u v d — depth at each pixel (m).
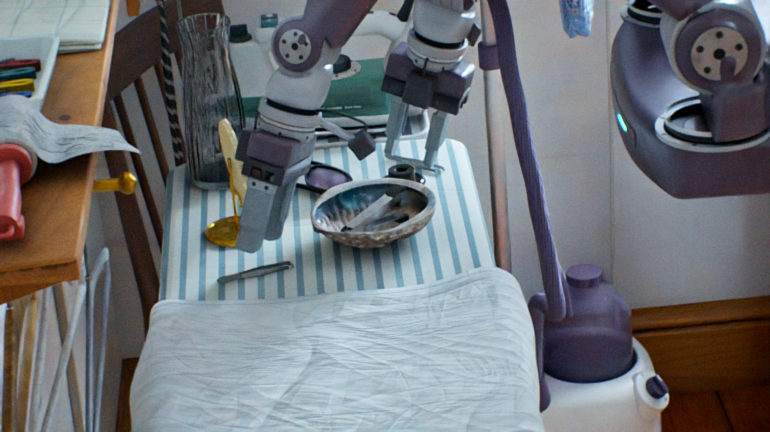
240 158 2.397
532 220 3.172
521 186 3.671
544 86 3.599
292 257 2.473
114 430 3.521
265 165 2.356
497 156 3.359
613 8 3.551
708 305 3.781
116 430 3.533
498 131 3.343
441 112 2.530
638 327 3.772
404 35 2.796
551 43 3.569
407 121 2.844
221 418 2.149
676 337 3.784
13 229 1.779
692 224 3.721
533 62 3.580
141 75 3.545
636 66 2.584
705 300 3.783
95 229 3.521
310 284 2.408
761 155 2.389
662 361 3.802
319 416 2.139
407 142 2.750
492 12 3.123
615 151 3.656
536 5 3.540
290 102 2.352
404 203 2.526
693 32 2.308
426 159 2.561
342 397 2.170
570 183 3.675
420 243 2.481
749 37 2.310
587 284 3.443
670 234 3.726
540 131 3.632
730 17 2.302
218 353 2.273
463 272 2.385
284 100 2.353
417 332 2.282
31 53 2.173
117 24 3.506
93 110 2.058
